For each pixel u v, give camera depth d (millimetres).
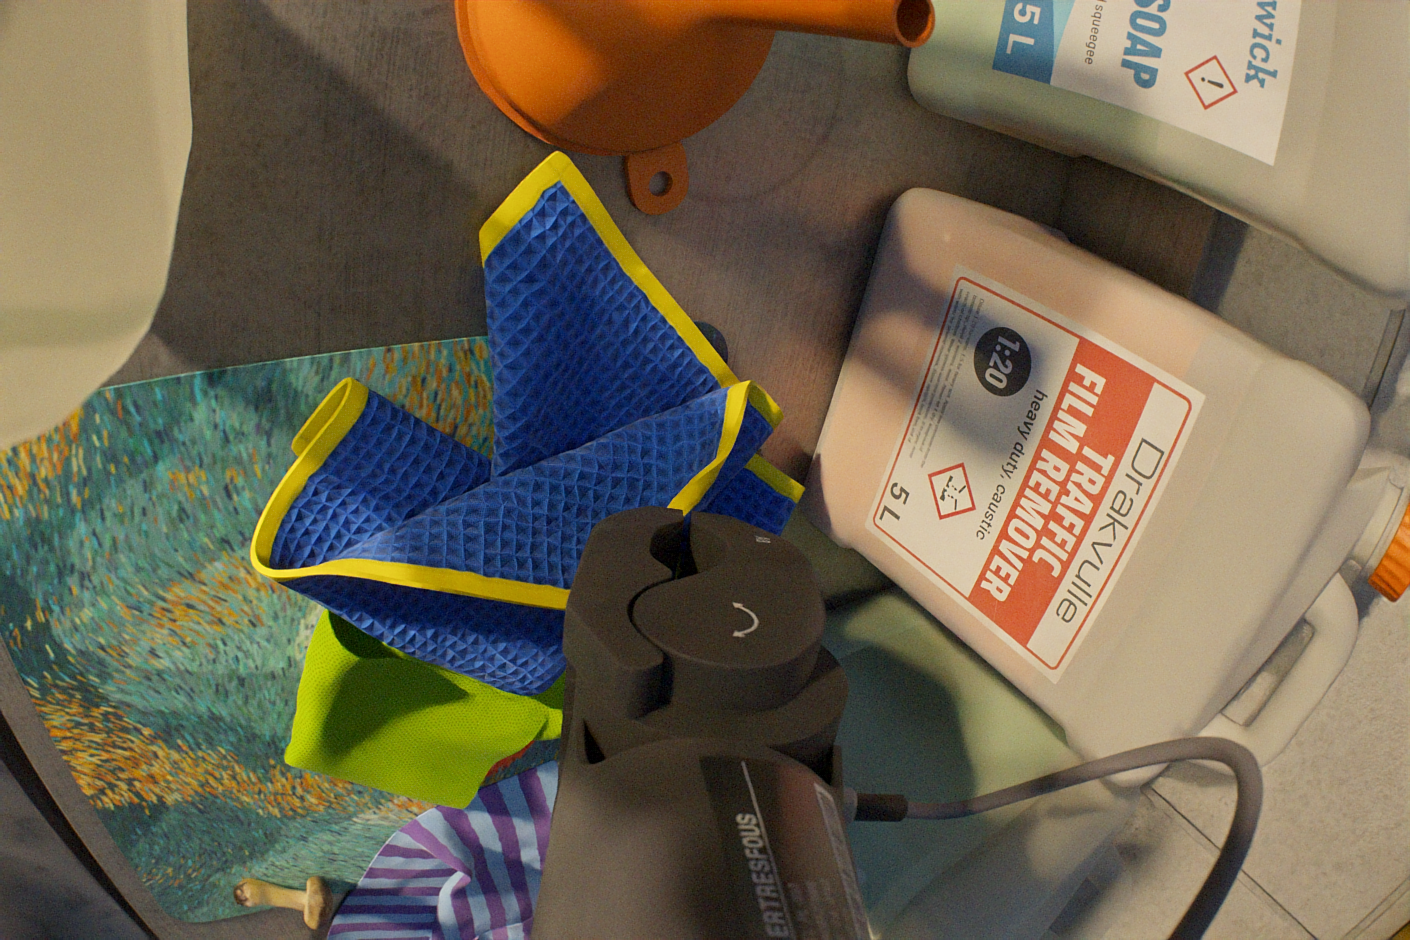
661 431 316
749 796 134
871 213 342
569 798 151
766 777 141
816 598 199
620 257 280
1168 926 414
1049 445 293
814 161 309
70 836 303
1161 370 247
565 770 164
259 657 281
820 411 394
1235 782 378
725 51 209
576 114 225
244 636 272
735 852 119
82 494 206
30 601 207
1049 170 399
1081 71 236
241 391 227
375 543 258
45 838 278
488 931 498
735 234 308
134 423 208
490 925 491
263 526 250
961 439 330
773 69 273
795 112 290
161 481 223
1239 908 364
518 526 279
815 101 292
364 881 392
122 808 271
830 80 290
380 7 188
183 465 226
